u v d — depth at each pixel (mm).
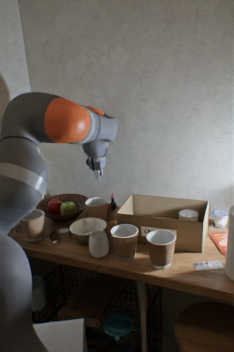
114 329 1391
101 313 1457
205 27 1194
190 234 1185
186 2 1190
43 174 787
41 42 1479
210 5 1163
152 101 1370
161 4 1225
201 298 1621
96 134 1113
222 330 1164
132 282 1764
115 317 1447
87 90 1471
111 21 1321
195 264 1125
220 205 1411
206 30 1196
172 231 1204
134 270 1115
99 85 1440
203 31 1201
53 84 1531
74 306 1506
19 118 820
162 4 1224
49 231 1407
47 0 1398
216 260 1148
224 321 1202
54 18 1414
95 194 1657
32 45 1503
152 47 1293
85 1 1335
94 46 1386
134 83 1373
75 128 834
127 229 1209
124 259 1162
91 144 1251
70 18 1385
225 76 1224
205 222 1220
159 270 1109
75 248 1266
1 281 643
